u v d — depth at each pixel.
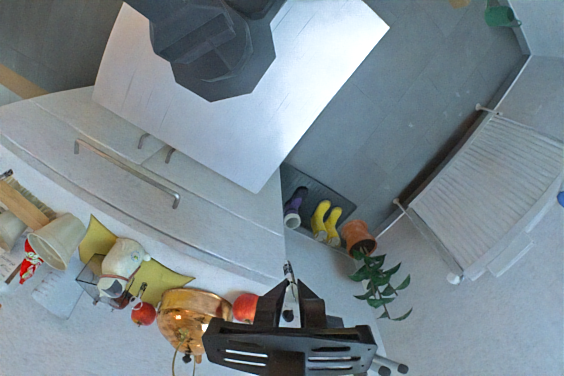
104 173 0.338
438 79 0.870
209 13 0.170
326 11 0.287
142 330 0.450
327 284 1.103
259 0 0.240
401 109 0.978
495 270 0.563
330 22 0.298
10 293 0.215
